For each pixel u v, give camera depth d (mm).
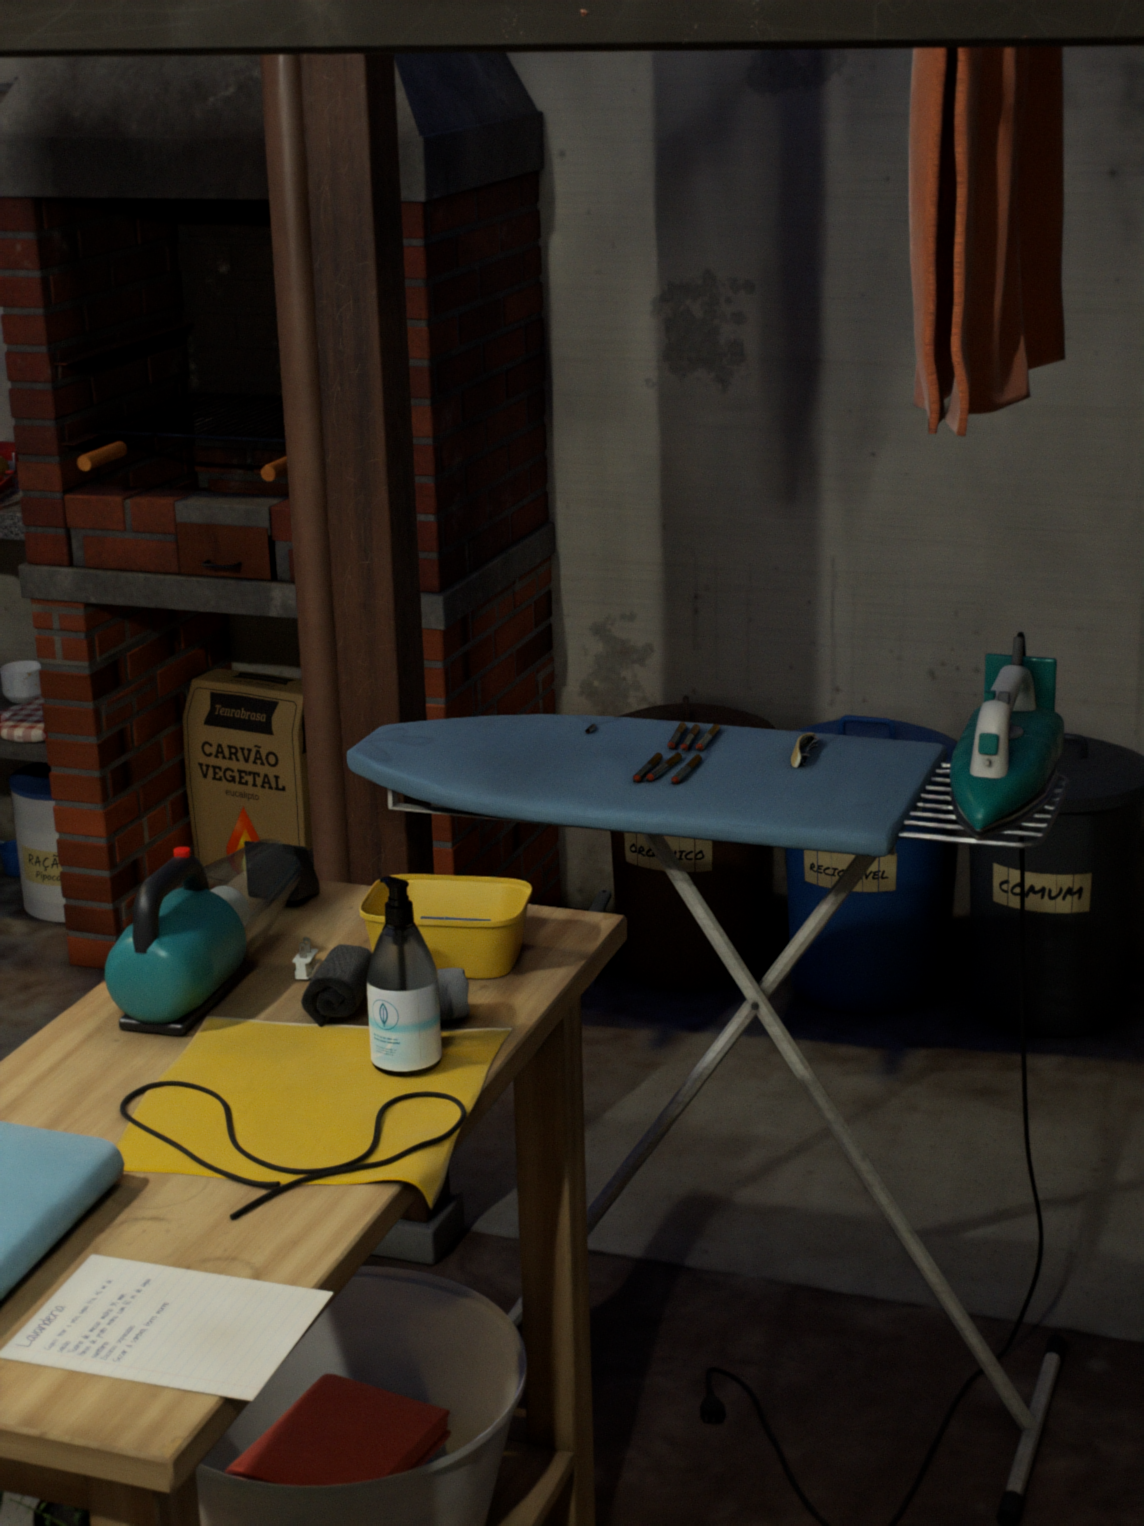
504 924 2336
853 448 4144
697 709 4286
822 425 4150
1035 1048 4003
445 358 3857
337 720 3202
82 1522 2703
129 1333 1777
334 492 3060
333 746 3212
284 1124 2085
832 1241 3431
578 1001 2509
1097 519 4038
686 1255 3406
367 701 3145
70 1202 1901
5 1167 1935
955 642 4195
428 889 2454
